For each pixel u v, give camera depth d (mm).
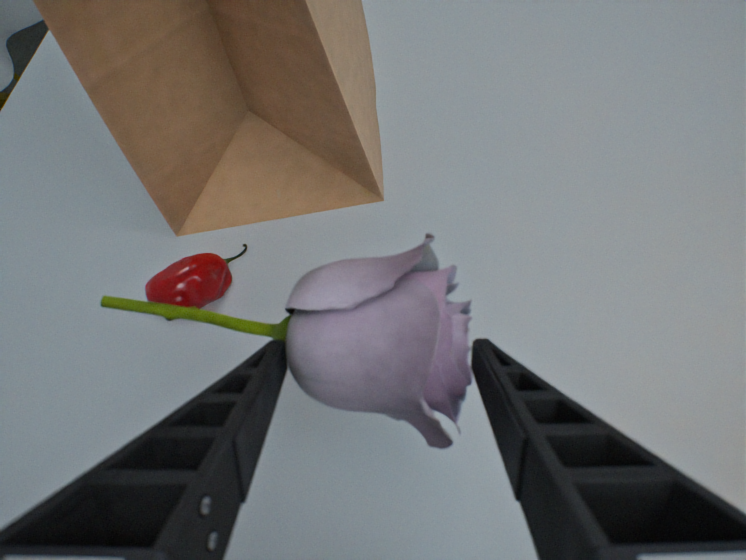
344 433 291
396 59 401
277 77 257
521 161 357
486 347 135
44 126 396
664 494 79
